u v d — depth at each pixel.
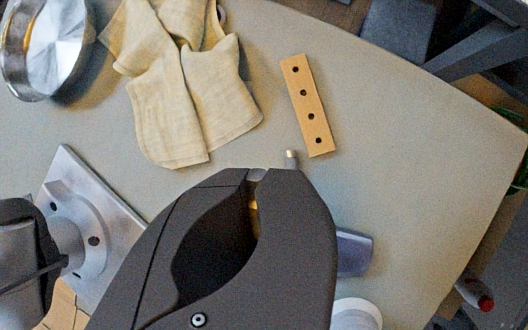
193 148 0.283
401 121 0.262
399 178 0.269
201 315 0.071
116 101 0.303
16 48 0.295
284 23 0.267
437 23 0.920
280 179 0.129
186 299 0.094
